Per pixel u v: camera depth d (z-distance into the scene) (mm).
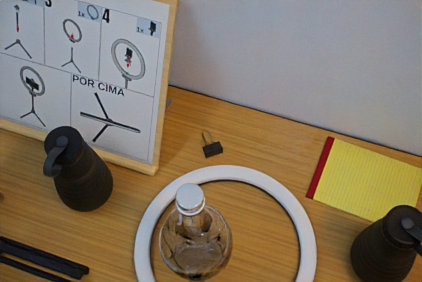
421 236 782
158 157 1037
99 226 1014
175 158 1071
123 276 973
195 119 1108
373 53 871
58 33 970
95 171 936
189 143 1085
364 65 902
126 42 940
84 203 971
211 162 1066
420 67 863
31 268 967
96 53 967
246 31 929
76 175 907
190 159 1070
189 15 943
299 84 1004
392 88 928
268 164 1061
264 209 1021
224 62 1024
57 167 879
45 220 1022
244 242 995
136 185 1048
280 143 1080
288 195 1009
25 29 986
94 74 989
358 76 931
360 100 984
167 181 1051
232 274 970
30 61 1016
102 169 964
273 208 1022
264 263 977
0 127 1092
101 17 931
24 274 979
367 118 1023
